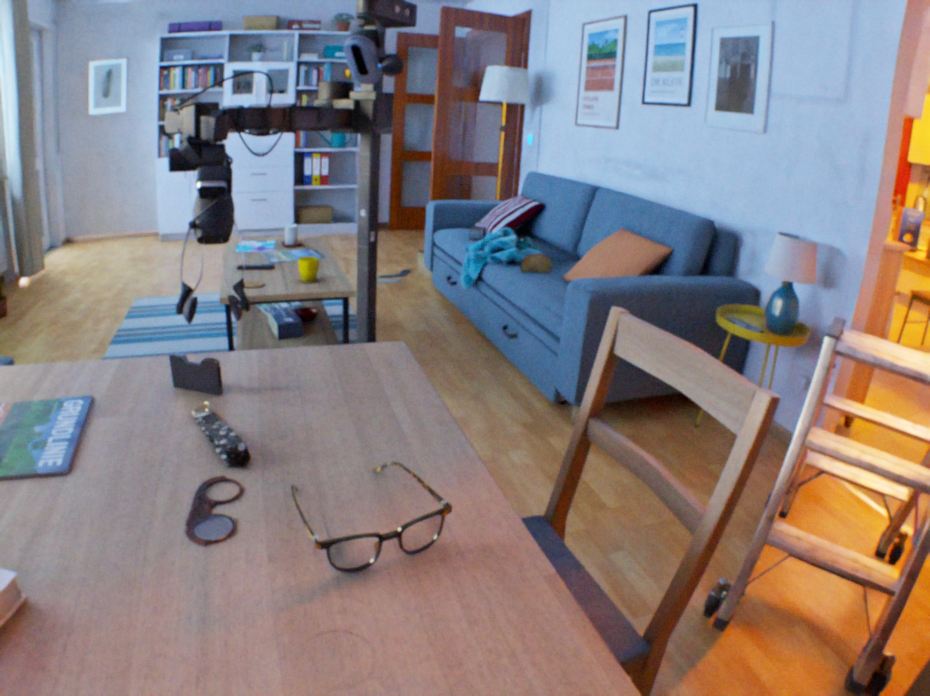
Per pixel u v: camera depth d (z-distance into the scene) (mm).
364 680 398
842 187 1882
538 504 1840
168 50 4571
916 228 3080
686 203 2804
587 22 3436
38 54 4158
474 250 3176
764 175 2275
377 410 815
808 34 1891
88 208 5065
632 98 3133
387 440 741
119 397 782
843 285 1933
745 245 2439
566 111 3867
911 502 1342
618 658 755
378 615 465
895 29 1533
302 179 5634
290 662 406
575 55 3665
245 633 427
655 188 3035
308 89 5221
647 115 3022
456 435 764
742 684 1138
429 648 435
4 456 592
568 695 393
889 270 2078
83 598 425
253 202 5313
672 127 2834
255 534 548
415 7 1145
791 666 1170
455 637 448
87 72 4582
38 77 4219
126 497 572
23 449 613
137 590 449
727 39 2326
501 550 557
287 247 3038
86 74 4586
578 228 3237
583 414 1006
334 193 5848
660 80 2856
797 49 1963
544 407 2489
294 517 581
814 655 1193
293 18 5081
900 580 1039
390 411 815
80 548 483
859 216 1823
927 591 1364
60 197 4857
